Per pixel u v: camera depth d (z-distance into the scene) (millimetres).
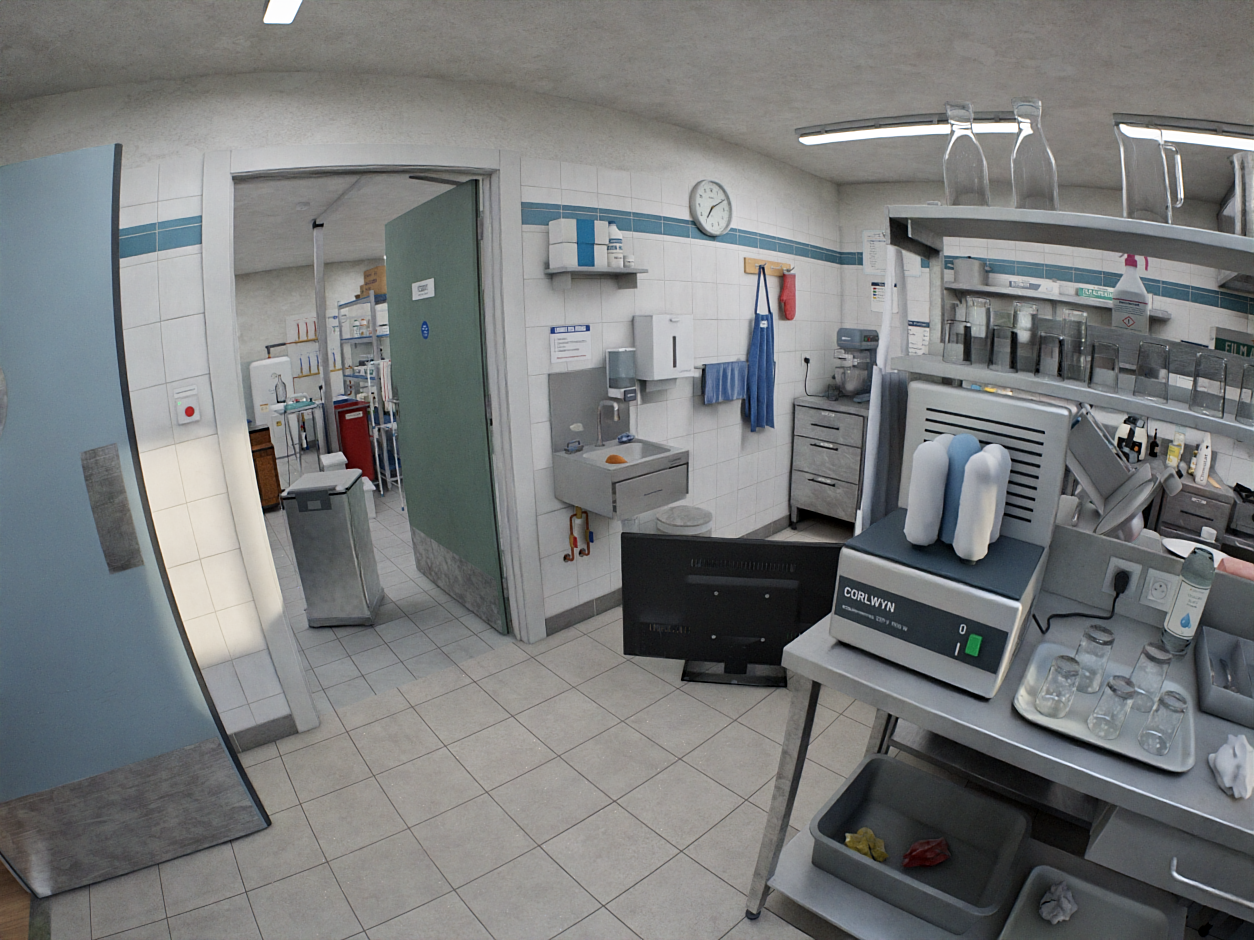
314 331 6708
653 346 2576
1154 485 947
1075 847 1171
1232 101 758
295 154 1481
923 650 815
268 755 1816
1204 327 1895
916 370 976
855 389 3489
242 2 864
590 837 1572
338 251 5807
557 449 2511
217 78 1203
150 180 1190
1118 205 2104
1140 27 696
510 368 2268
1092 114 1334
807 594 2194
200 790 1298
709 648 2342
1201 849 396
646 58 1675
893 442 1196
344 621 2760
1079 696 699
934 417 953
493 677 2406
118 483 1052
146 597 1147
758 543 2175
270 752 1834
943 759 1407
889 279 1046
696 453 3132
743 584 2221
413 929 1204
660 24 1393
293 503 2540
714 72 1786
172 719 1227
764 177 3021
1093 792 543
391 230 2736
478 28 1350
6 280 724
